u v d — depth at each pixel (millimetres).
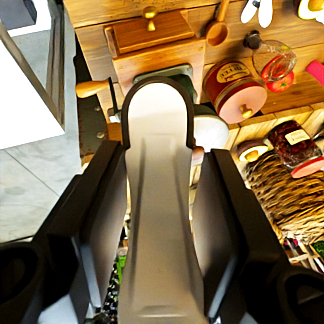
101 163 54
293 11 353
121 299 54
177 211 61
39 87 449
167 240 58
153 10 270
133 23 308
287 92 571
